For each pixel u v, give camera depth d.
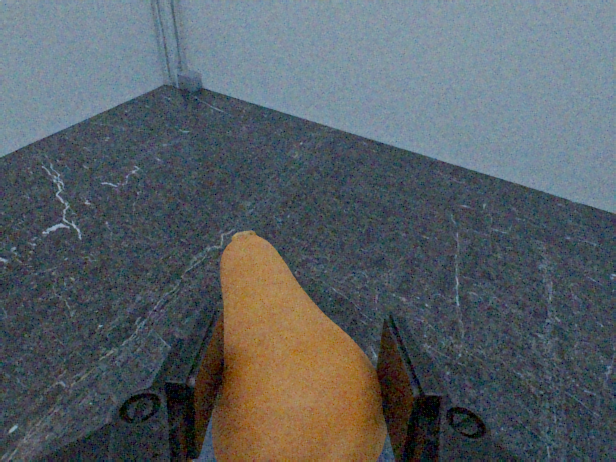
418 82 0.635
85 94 0.666
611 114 0.545
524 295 0.465
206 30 0.751
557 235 0.564
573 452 0.330
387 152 0.704
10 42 0.530
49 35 0.574
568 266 0.514
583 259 0.528
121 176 0.566
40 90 0.591
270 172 0.614
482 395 0.361
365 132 0.734
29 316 0.376
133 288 0.414
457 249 0.517
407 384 0.103
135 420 0.086
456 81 0.608
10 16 0.518
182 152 0.633
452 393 0.360
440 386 0.109
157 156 0.616
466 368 0.381
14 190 0.518
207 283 0.430
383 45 0.623
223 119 0.738
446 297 0.450
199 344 0.107
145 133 0.668
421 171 0.665
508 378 0.378
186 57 0.812
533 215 0.597
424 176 0.653
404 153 0.708
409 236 0.528
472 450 0.083
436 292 0.454
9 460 0.284
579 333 0.429
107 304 0.396
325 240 0.504
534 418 0.349
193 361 0.101
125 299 0.403
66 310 0.386
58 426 0.305
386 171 0.653
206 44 0.770
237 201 0.548
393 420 0.113
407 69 0.630
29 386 0.326
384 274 0.468
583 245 0.552
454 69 0.599
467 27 0.558
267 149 0.669
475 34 0.558
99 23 0.642
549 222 0.587
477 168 0.680
